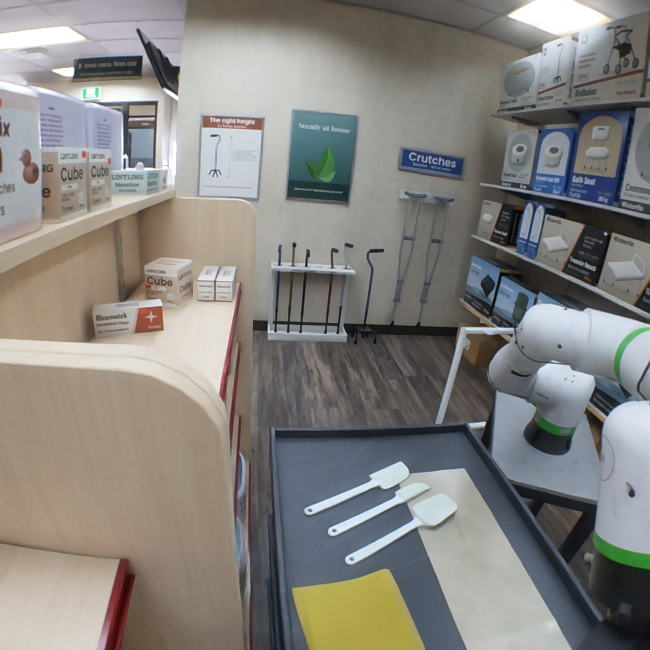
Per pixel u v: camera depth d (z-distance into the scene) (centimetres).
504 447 102.7
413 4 236.1
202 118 270.8
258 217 310.2
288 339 335.7
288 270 311.4
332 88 276.5
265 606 121.9
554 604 50.1
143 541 30.7
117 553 31.1
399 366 311.9
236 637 40.4
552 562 57.7
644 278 157.9
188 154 281.3
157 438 26.3
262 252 322.4
